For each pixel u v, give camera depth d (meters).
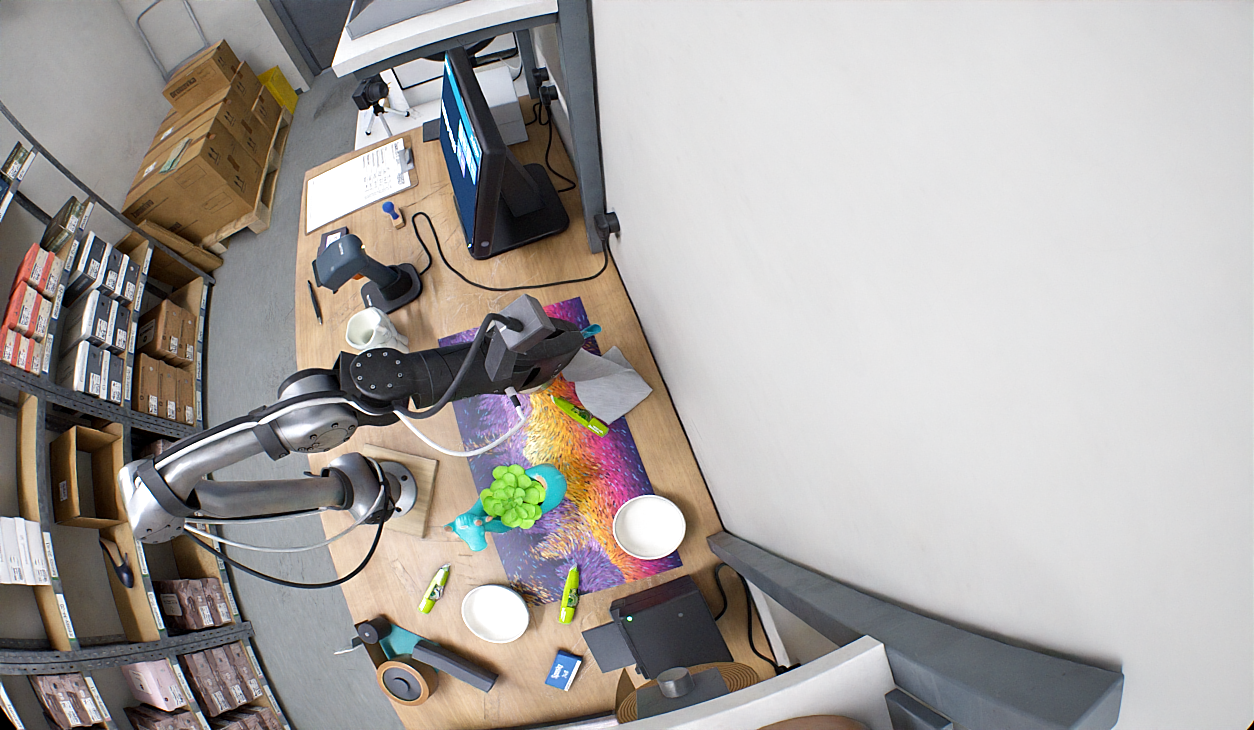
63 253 0.740
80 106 0.749
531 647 0.605
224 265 1.848
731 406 0.429
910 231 0.133
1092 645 0.065
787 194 0.202
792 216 0.206
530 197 0.819
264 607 1.262
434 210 0.894
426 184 0.922
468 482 0.702
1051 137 0.066
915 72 0.097
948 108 0.093
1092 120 0.052
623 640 0.573
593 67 0.451
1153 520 0.054
